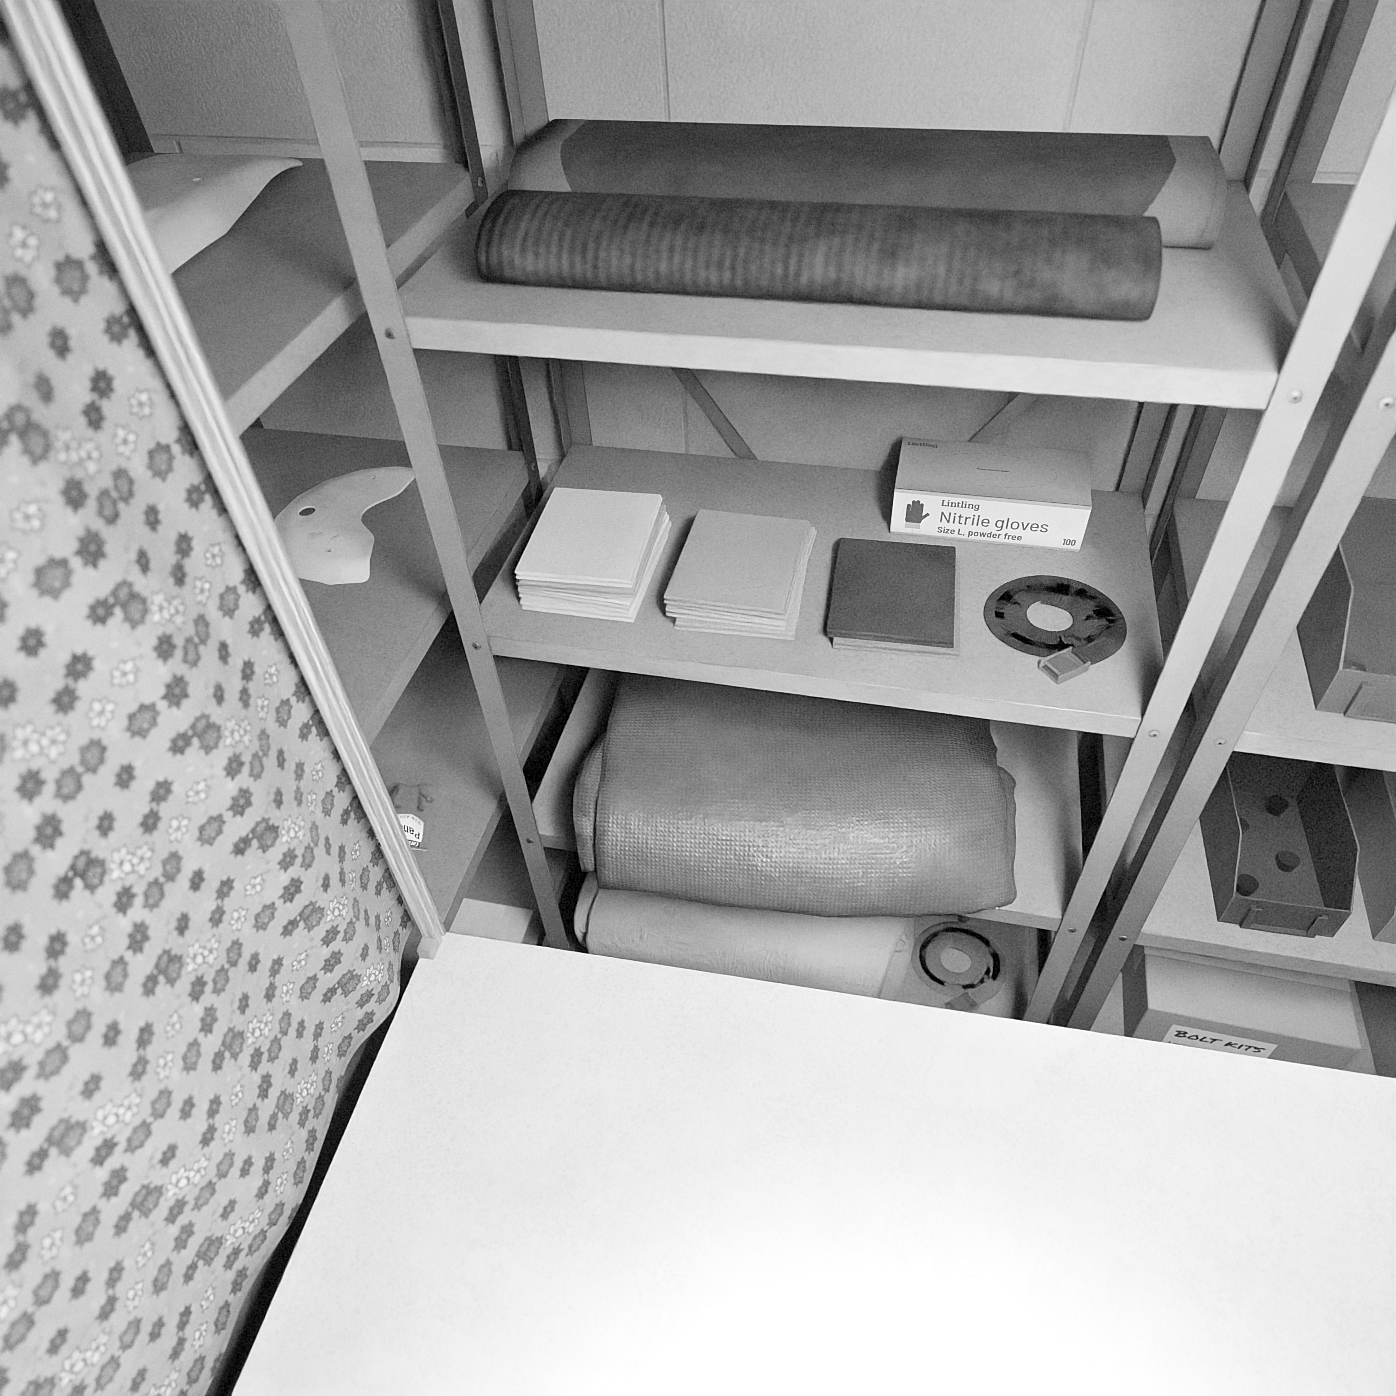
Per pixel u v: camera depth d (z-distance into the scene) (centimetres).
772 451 147.2
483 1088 107.2
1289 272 115.4
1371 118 103.5
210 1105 83.5
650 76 115.5
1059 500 124.6
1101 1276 92.5
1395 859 130.0
